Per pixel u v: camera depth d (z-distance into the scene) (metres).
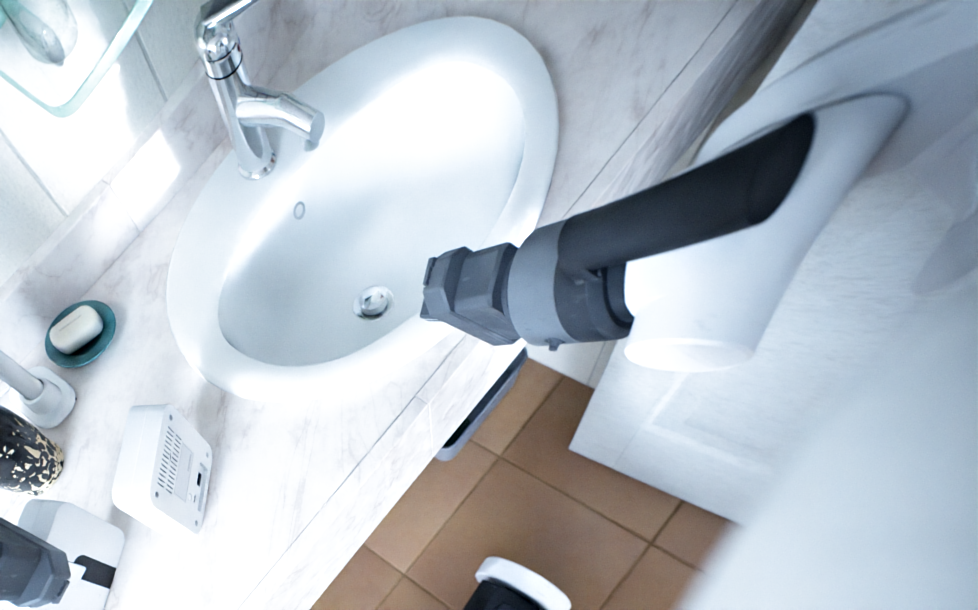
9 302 0.683
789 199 0.305
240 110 0.633
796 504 0.063
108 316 0.704
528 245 0.403
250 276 0.720
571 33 0.679
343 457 0.583
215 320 0.656
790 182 0.289
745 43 0.668
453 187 0.796
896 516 0.056
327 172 0.735
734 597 0.062
